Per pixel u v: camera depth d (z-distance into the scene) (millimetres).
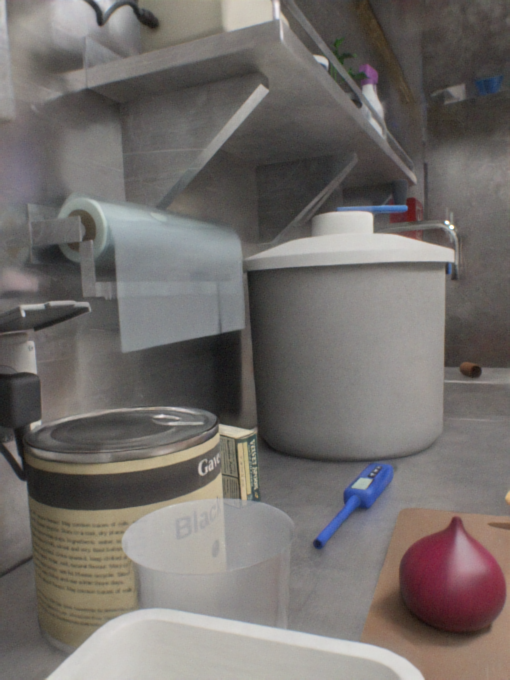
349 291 778
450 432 960
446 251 822
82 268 539
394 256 764
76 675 238
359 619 432
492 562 390
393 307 786
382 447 806
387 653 239
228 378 965
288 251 809
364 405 796
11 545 540
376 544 556
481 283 2746
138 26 728
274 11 543
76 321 623
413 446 825
